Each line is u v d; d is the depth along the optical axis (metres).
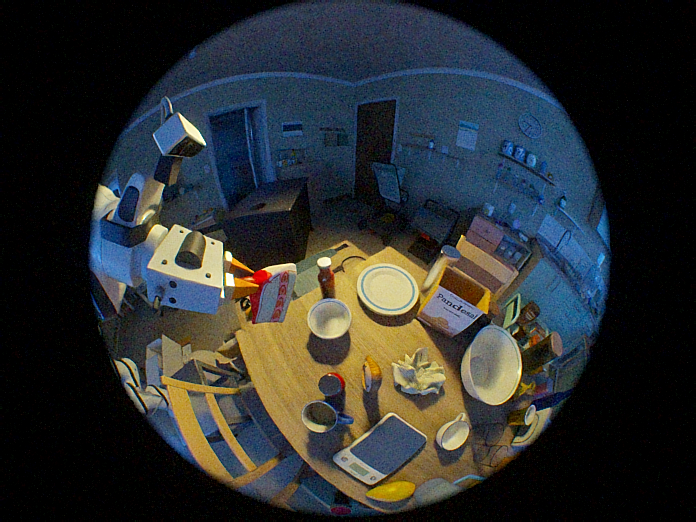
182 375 0.275
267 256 1.196
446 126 1.175
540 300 0.640
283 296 0.221
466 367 0.249
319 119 1.860
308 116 1.724
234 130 2.298
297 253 1.220
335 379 0.201
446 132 1.226
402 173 1.436
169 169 0.051
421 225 1.539
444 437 0.148
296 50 0.494
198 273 0.098
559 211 0.438
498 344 0.296
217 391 0.283
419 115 1.335
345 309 0.442
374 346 0.401
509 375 0.193
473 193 1.369
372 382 0.225
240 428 0.326
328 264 0.409
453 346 0.375
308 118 1.749
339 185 2.993
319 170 2.195
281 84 1.097
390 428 0.199
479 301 0.340
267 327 0.425
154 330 0.638
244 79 0.720
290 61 0.696
